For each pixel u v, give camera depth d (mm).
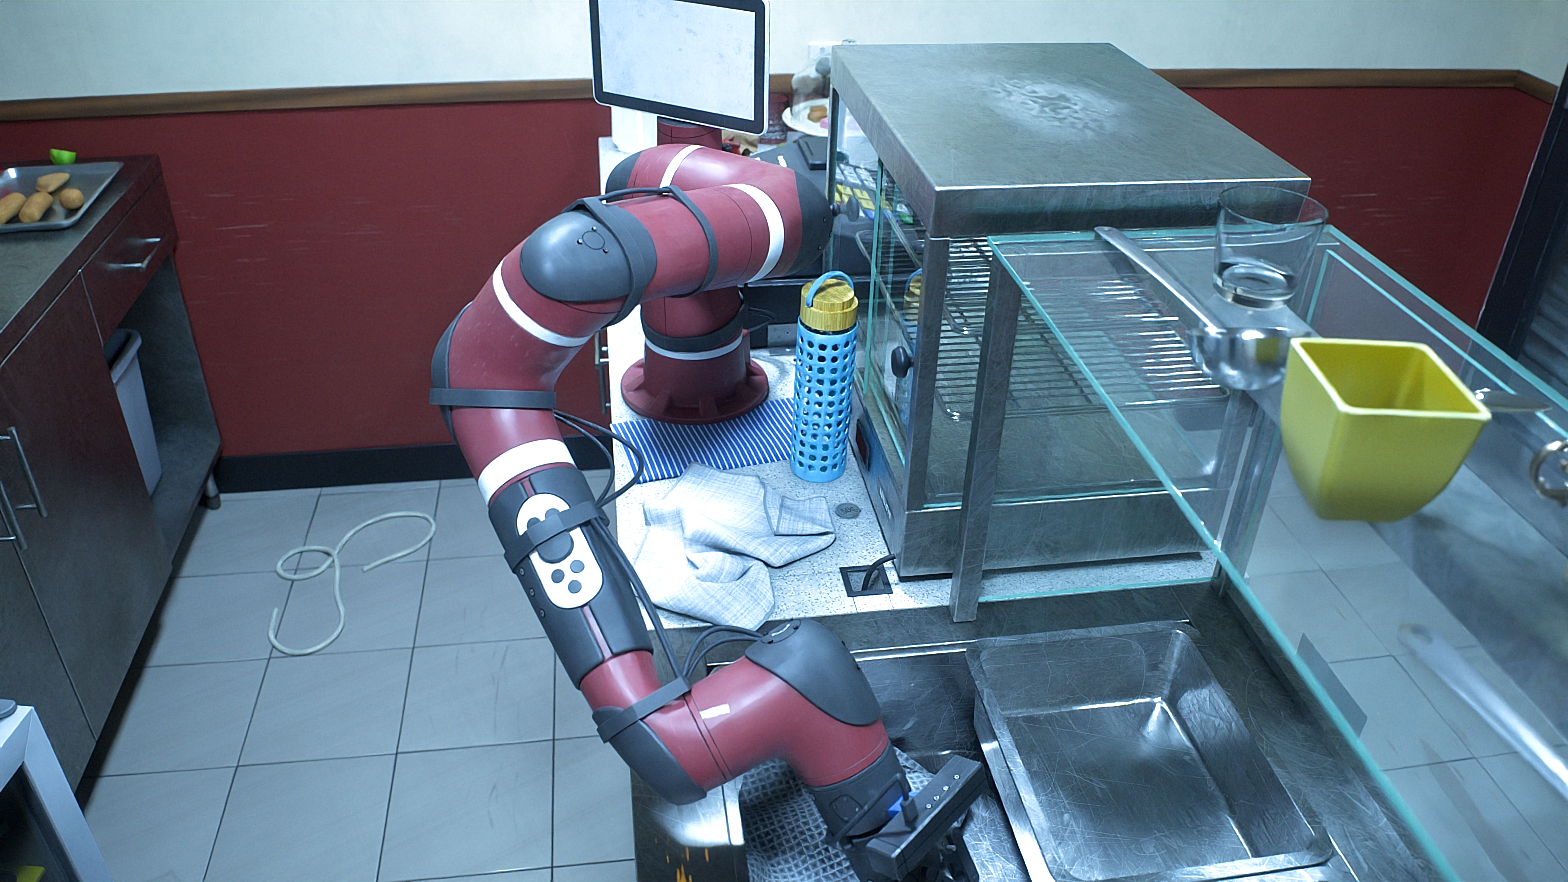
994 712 1159
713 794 1069
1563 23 2728
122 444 2234
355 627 2564
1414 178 3008
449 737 2302
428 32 2465
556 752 2277
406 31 2457
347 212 2644
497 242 2736
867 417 1433
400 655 2494
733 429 1593
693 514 1356
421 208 2666
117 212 2268
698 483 1484
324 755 2252
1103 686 1293
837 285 1394
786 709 950
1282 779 1088
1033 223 1106
